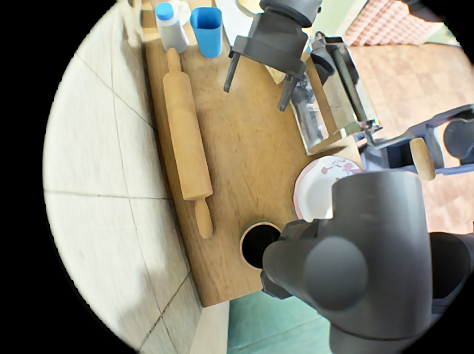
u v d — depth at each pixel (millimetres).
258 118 452
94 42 200
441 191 1557
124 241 192
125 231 200
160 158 390
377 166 726
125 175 234
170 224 346
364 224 115
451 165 1625
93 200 161
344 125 336
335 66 357
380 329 89
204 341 338
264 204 423
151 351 158
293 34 273
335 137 354
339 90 337
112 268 159
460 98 1806
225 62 462
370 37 1550
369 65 1634
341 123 338
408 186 116
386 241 105
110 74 243
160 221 306
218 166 420
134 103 315
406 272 97
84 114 172
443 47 1911
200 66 450
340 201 134
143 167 296
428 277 99
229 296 382
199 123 428
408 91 1666
